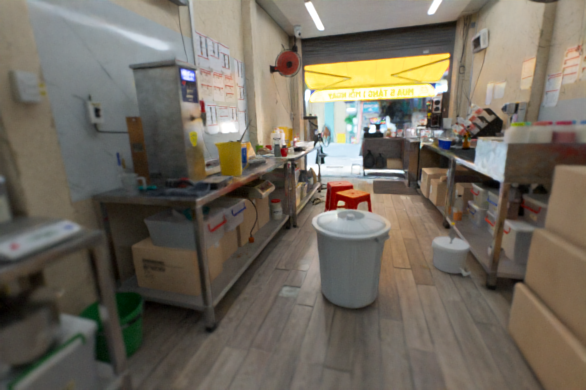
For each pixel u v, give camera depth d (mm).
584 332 995
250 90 3467
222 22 2872
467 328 1489
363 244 1530
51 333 896
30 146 1178
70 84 1432
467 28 4422
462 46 4494
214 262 1751
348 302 1653
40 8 1297
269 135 4335
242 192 2336
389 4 3712
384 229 1587
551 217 1265
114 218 1708
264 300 1794
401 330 1491
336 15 4044
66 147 1421
